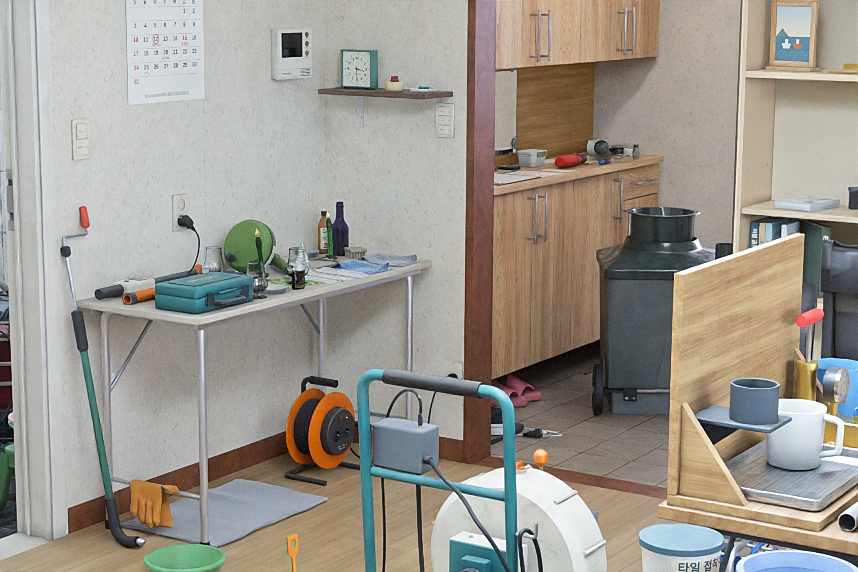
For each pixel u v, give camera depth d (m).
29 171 4.979
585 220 7.150
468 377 5.961
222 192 5.697
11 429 6.431
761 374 3.186
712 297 2.953
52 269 5.053
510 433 3.269
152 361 5.487
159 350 5.510
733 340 3.054
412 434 3.423
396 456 3.452
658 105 7.722
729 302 3.020
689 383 2.907
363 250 5.936
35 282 5.031
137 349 5.421
